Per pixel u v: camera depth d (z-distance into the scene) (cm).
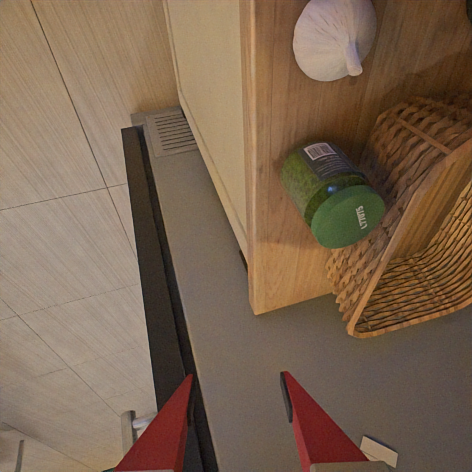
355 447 14.4
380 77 29.7
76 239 139.5
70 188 122.7
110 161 120.2
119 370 224.9
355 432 44.3
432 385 48.0
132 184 82.5
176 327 57.0
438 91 32.7
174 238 69.5
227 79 43.7
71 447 292.3
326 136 32.4
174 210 75.4
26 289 150.3
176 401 17.8
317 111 30.1
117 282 164.9
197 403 48.6
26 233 130.4
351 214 27.3
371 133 33.2
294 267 46.4
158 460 13.9
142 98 108.5
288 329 54.7
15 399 210.9
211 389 48.7
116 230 142.6
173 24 79.2
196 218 73.4
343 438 14.9
